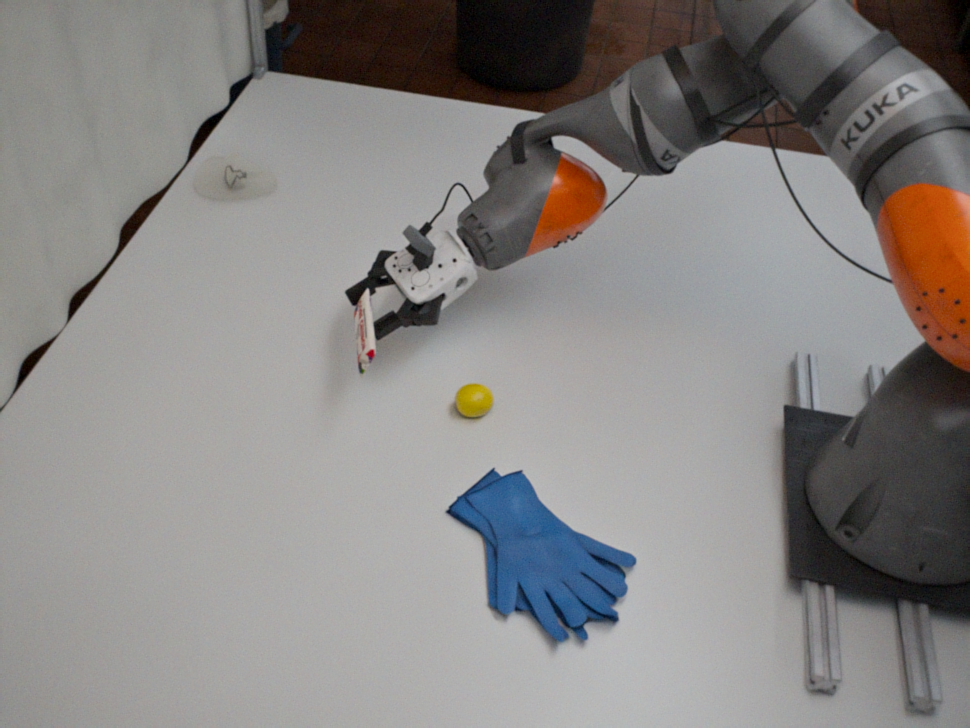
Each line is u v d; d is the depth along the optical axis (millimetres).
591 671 1102
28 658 1077
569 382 1428
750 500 1290
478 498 1246
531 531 1210
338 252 1616
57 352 1416
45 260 1380
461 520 1237
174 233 1629
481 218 1359
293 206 1701
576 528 1242
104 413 1338
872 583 1163
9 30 1230
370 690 1072
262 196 1717
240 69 1989
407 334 1483
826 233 1728
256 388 1386
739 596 1183
